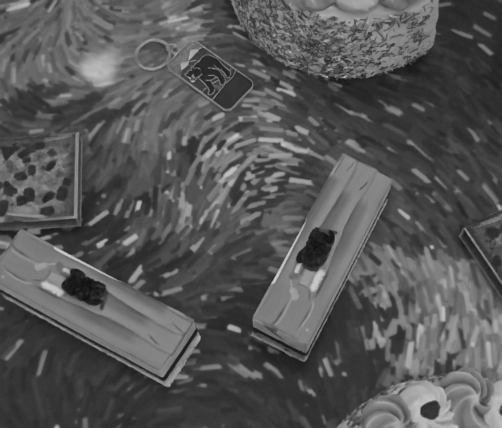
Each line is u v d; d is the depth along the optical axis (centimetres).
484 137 65.9
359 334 60.1
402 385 53.6
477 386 50.2
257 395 58.5
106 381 58.8
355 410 55.8
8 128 66.1
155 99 67.1
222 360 59.4
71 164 63.2
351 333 60.1
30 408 58.1
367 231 59.3
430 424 49.4
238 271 61.8
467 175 64.7
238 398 58.4
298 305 56.5
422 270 61.9
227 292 61.2
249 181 64.5
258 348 59.7
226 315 60.6
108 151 65.4
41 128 66.1
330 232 58.0
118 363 59.3
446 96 67.3
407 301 61.0
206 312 60.7
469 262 62.1
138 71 68.1
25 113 66.6
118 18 70.0
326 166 65.0
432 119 66.5
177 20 69.9
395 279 61.6
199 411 58.0
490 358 59.4
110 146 65.6
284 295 56.7
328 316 60.6
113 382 58.8
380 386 58.7
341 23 62.3
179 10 70.3
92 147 65.5
